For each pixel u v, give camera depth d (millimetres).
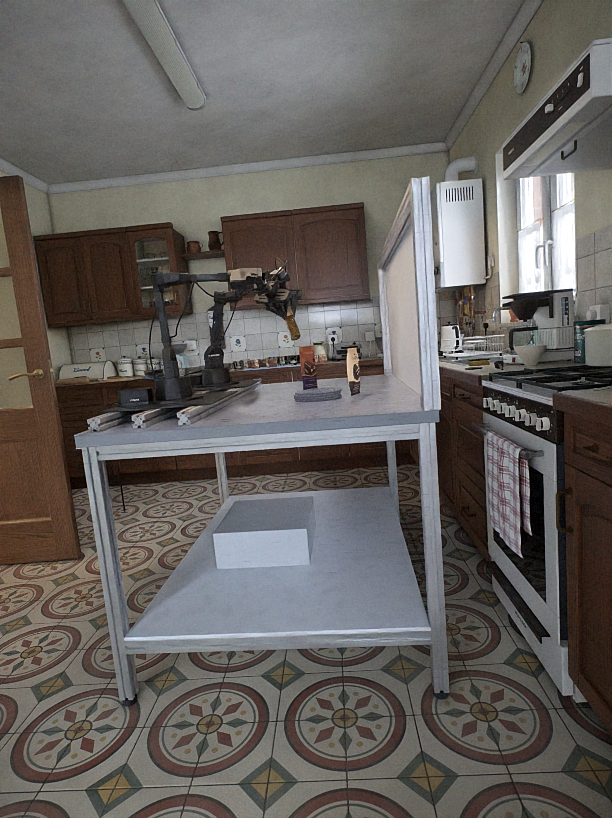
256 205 4351
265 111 3351
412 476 3735
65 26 2333
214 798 1191
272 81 2979
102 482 1444
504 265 3233
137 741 1389
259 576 1822
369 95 3256
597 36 1944
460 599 1976
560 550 1309
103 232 4095
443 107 3525
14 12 2212
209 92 3042
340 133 3815
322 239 4040
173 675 1660
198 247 4271
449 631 1770
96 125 3340
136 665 1732
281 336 4494
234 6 2298
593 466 1110
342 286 4088
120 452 1427
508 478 1455
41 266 4168
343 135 3857
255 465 4141
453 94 3344
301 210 4002
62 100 2986
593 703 1200
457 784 1172
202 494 3740
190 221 4394
